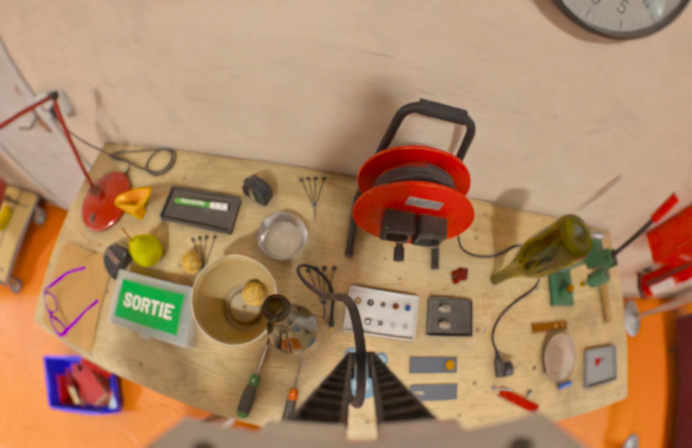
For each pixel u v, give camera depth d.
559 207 0.716
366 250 0.630
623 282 1.335
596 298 0.649
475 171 0.641
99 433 0.820
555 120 0.456
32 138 0.640
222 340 0.422
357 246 0.631
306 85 0.482
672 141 0.384
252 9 0.346
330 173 0.709
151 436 0.921
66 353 0.970
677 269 0.814
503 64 0.384
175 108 0.544
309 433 0.067
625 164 0.499
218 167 0.673
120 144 0.663
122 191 0.577
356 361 0.166
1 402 0.555
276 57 0.429
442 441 0.054
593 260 0.528
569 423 1.196
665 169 0.463
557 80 0.379
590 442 1.116
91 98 0.494
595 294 0.654
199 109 0.547
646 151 0.441
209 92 0.503
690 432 0.763
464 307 0.594
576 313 0.620
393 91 0.475
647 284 1.005
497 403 0.499
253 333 0.488
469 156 0.598
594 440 1.121
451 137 0.556
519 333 0.581
